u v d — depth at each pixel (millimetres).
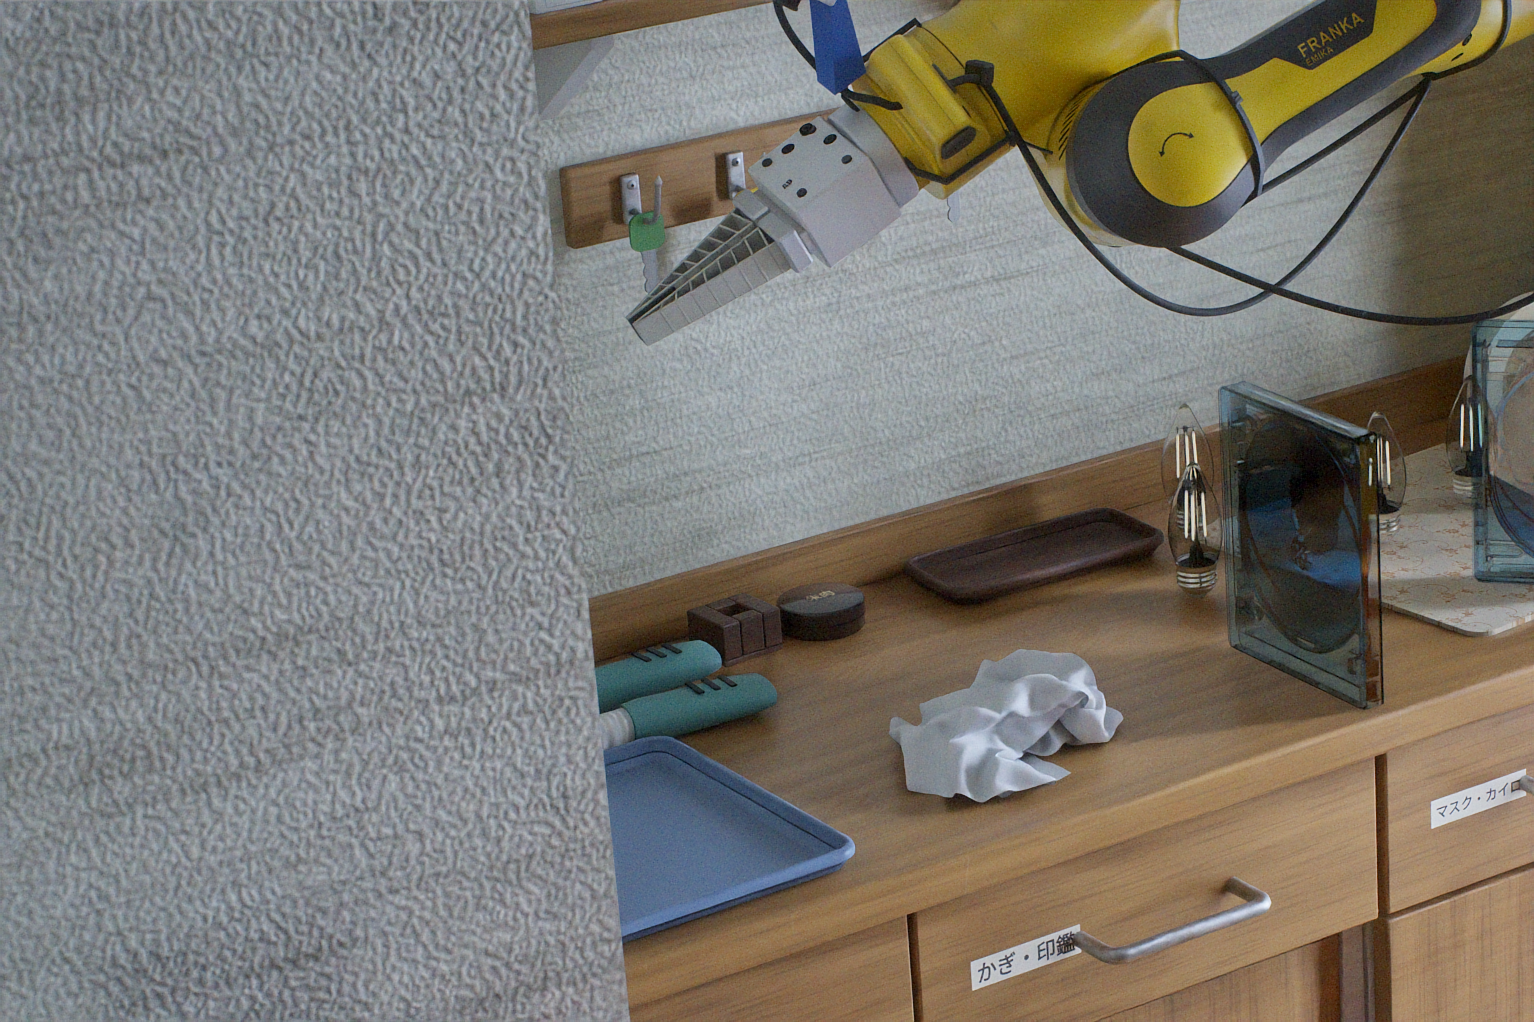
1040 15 2262
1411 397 2848
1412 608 2531
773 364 2553
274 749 1634
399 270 1603
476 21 1590
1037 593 2599
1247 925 2396
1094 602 2579
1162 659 2484
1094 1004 2346
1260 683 2440
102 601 1572
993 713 2311
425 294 1613
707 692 2410
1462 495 2685
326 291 1588
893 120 2263
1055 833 2268
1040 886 2297
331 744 1648
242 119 1547
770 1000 2212
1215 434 2758
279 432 1594
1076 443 2708
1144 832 2306
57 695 1573
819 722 2422
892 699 2449
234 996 1657
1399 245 2817
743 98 2485
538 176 1626
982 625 2553
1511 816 2494
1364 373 2833
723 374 2535
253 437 1588
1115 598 2584
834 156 2266
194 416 1572
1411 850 2454
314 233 1578
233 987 1655
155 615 1587
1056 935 2314
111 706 1588
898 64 2210
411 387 1621
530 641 1687
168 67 1524
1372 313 2316
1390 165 2792
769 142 2490
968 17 2272
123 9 1507
